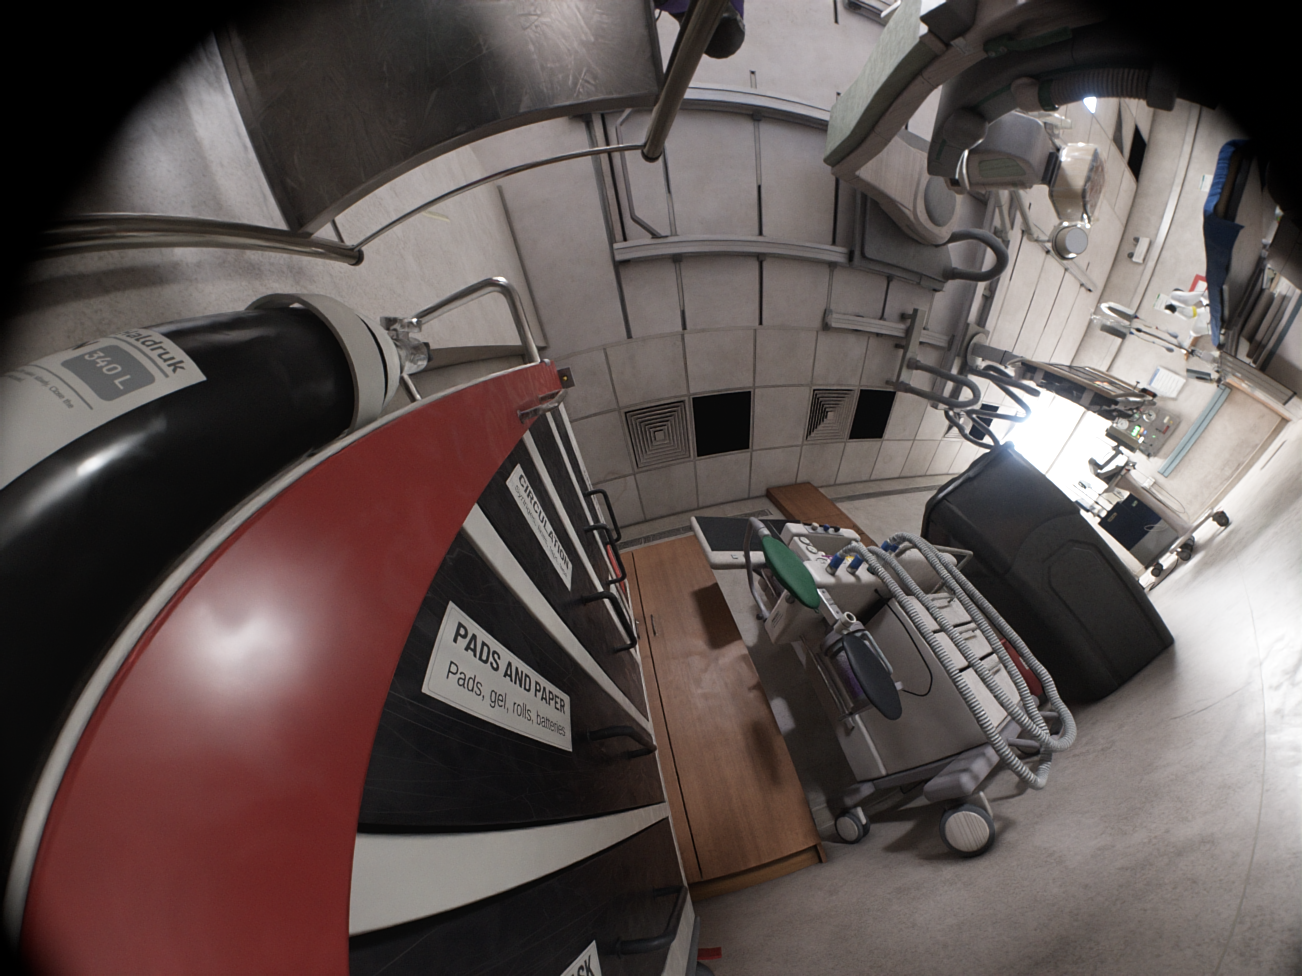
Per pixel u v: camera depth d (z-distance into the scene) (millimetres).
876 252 916
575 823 149
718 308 1374
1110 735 282
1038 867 189
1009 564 743
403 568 67
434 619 91
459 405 103
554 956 77
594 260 1008
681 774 928
